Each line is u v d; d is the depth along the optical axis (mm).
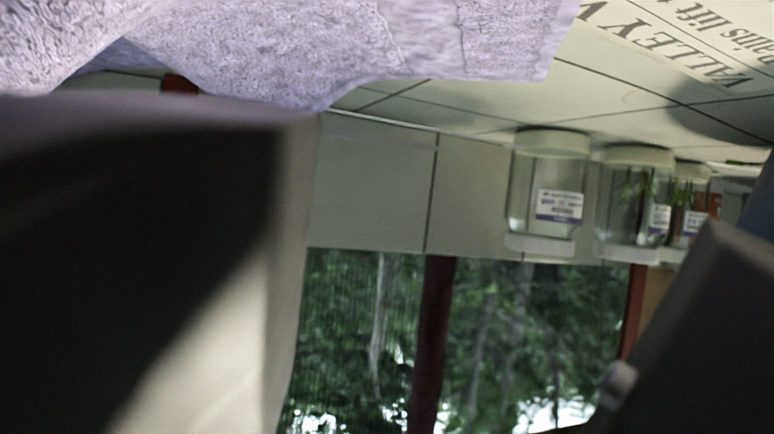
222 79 258
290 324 80
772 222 280
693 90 254
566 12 165
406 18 202
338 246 487
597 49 219
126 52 308
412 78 313
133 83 399
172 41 223
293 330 86
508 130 471
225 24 223
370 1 188
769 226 281
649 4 154
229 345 51
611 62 234
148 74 399
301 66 270
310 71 277
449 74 280
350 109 455
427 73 283
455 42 224
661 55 200
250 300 52
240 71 257
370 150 497
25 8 92
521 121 417
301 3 198
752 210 311
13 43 97
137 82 401
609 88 281
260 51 249
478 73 271
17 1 91
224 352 50
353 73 290
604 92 292
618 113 342
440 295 616
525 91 313
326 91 295
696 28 163
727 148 402
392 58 261
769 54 175
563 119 388
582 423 604
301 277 83
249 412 61
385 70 286
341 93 302
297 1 197
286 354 82
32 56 101
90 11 97
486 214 565
